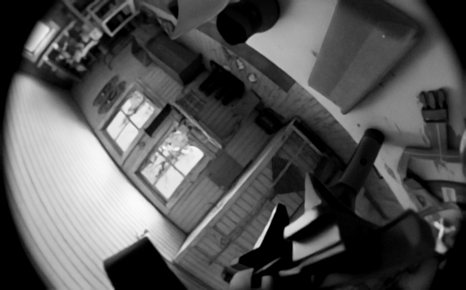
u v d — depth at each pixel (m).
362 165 0.194
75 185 1.055
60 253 0.526
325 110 1.154
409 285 1.097
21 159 0.611
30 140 0.783
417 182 0.174
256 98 1.824
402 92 0.125
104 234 0.973
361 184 0.189
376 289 1.440
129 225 1.320
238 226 1.326
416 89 0.107
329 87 0.207
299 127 1.440
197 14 0.126
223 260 1.401
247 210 1.466
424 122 0.114
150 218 1.702
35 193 0.609
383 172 0.263
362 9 0.088
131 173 2.006
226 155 2.128
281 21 0.180
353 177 0.193
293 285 0.063
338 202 0.094
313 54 0.194
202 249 1.401
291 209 1.494
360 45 0.118
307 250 0.053
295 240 0.065
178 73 1.799
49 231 0.553
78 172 1.199
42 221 0.547
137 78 2.138
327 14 0.126
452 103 0.076
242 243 1.432
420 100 0.106
